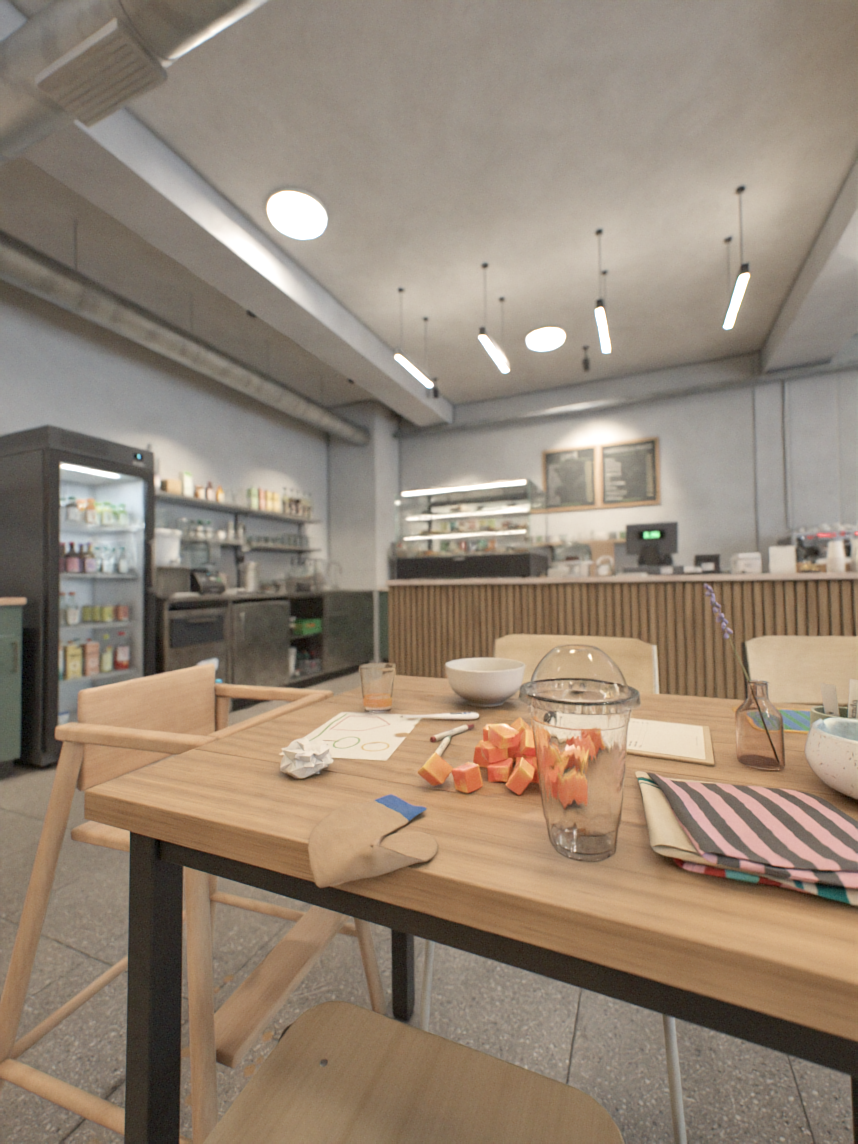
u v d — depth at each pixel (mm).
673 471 4965
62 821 840
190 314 3900
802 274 3443
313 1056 533
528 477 5560
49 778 2490
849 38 2017
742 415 4736
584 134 2395
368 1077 510
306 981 1188
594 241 3135
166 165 2419
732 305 2954
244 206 2808
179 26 1451
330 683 4719
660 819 416
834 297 3374
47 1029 878
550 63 2072
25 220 2911
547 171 2601
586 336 4335
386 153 2478
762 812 437
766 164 2595
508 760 555
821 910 329
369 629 5468
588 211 2883
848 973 278
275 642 4093
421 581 3258
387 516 5914
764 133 2418
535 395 5546
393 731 729
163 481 3767
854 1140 809
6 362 2996
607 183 2687
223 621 3629
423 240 3096
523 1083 501
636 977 350
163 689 1027
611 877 366
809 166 2617
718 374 4823
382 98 2204
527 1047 1014
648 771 566
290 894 474
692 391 4746
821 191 2786
